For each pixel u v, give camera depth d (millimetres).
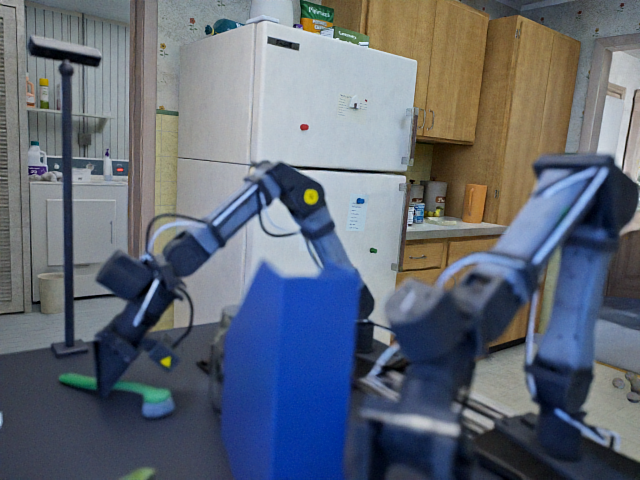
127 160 4555
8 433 742
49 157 4163
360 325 1041
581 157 614
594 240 651
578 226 670
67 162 977
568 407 686
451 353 542
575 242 670
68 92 957
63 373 946
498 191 2996
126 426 783
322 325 496
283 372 491
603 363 3384
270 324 510
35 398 847
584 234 662
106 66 4467
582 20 3324
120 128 4631
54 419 788
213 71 1933
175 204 2310
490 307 562
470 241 2720
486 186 2926
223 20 2087
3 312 3479
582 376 688
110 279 804
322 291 490
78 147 4443
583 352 679
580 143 3357
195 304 2166
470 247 2730
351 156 1962
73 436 746
